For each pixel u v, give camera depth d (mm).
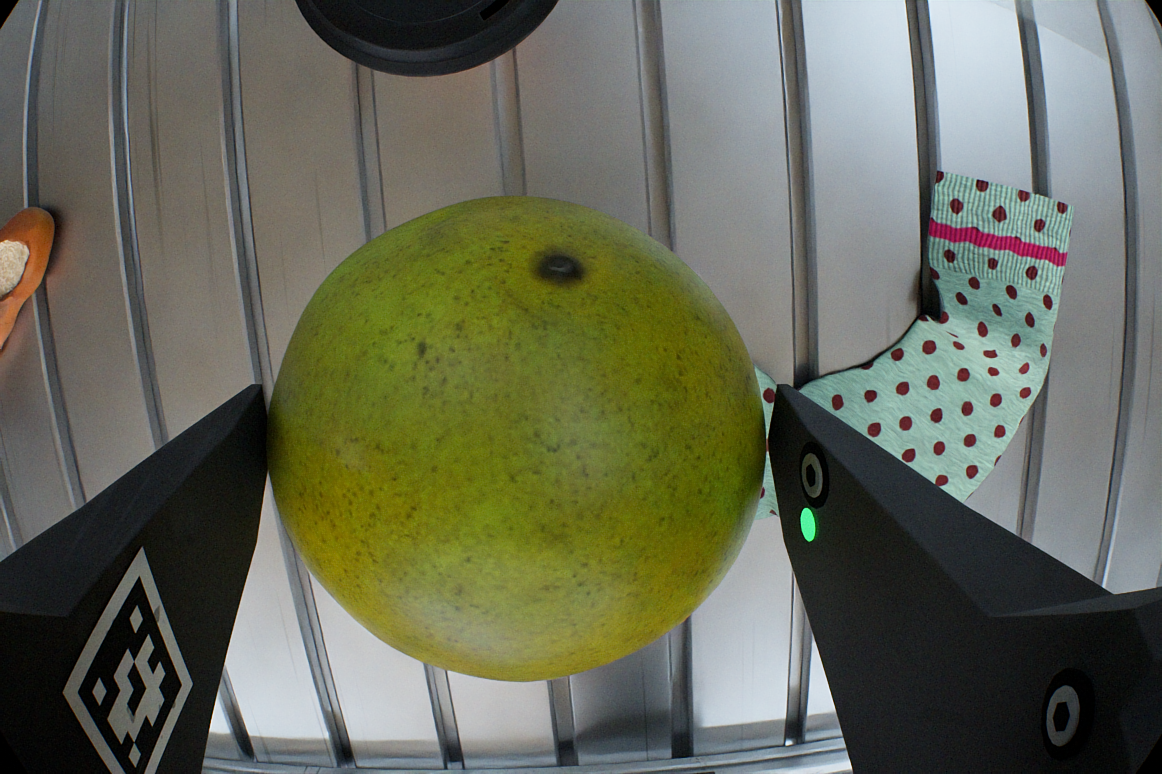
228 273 366
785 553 402
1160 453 393
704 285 125
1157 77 340
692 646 414
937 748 83
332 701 436
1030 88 357
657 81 359
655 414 104
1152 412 386
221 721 427
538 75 347
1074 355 378
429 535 100
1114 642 56
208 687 101
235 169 365
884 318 373
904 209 361
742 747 431
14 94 339
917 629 88
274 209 359
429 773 429
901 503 95
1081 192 358
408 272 109
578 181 358
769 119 352
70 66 338
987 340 356
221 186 356
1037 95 352
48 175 352
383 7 233
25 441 386
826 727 429
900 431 384
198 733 97
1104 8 337
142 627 84
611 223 121
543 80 347
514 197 124
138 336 378
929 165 368
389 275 110
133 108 346
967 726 77
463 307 104
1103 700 56
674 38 343
